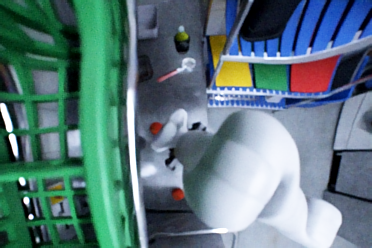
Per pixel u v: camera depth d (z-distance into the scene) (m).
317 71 0.758
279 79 0.791
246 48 0.438
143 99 0.713
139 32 0.585
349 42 0.412
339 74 0.967
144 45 0.663
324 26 0.409
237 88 0.853
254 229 1.692
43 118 0.497
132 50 0.126
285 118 1.445
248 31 0.406
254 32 0.401
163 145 0.261
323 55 0.435
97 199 0.071
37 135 0.129
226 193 0.092
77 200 0.697
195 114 0.701
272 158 0.086
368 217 1.197
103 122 0.069
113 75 0.130
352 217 1.272
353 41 0.413
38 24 0.116
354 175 1.249
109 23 0.070
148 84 0.698
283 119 1.450
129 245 0.159
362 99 1.242
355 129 1.259
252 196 0.090
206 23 0.685
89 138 0.066
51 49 0.109
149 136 0.740
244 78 0.820
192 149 0.178
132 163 0.142
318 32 0.411
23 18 0.114
